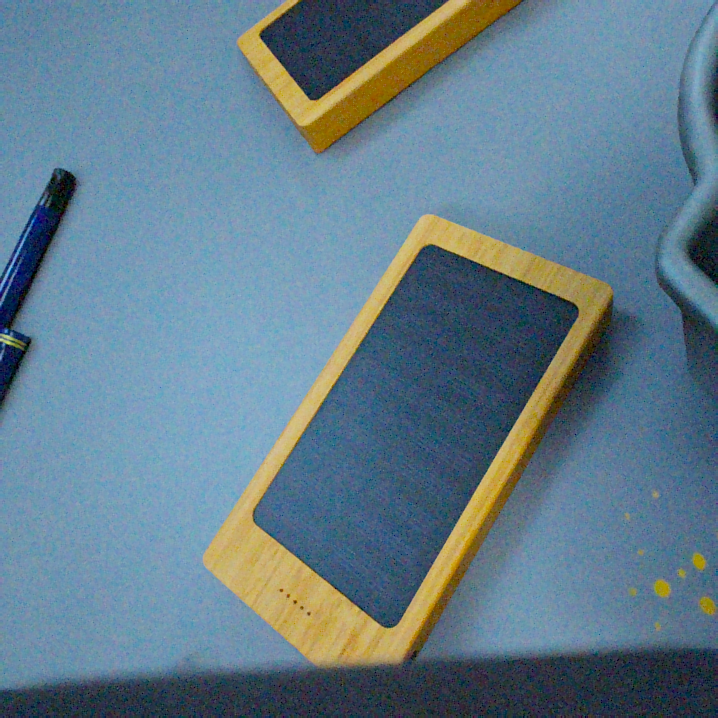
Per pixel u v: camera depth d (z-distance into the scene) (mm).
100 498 261
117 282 303
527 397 198
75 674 237
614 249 225
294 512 210
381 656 184
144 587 240
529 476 207
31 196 349
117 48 371
